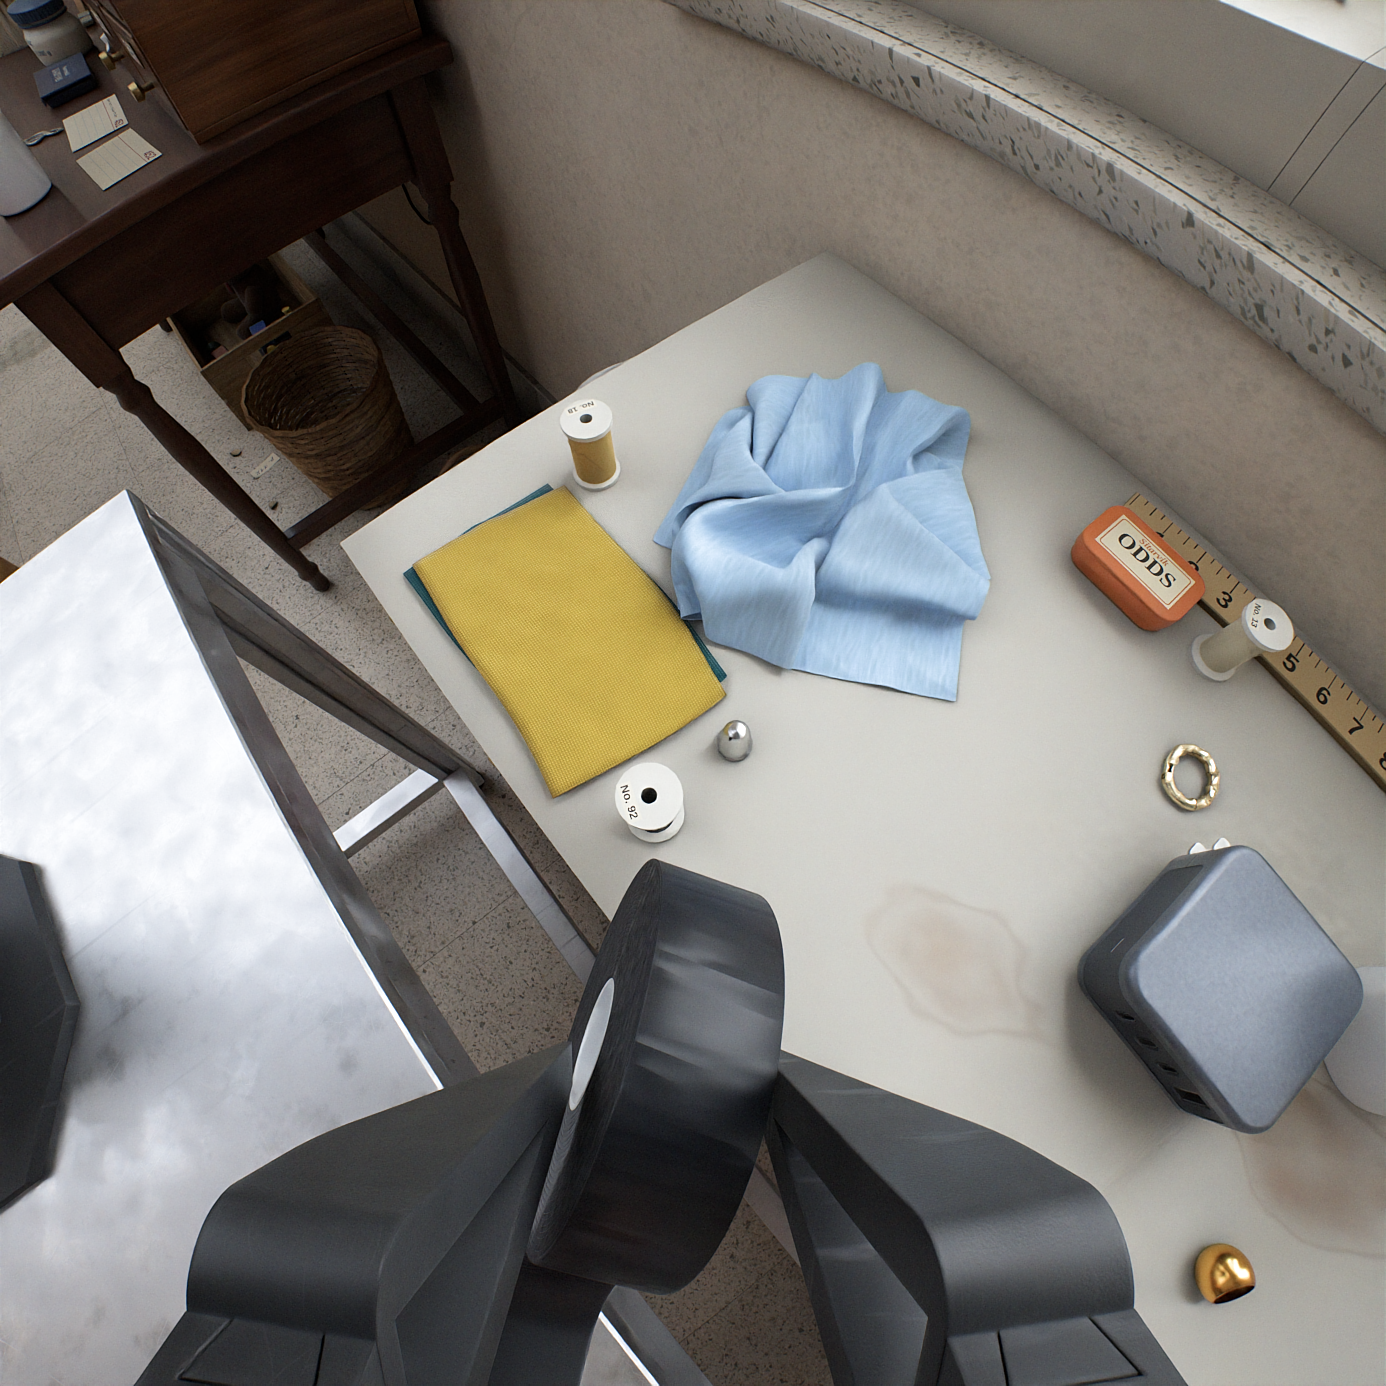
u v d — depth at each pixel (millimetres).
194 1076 260
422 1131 76
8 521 1360
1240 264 248
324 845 330
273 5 523
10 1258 230
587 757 315
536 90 604
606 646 335
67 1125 251
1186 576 318
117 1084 258
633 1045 100
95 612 348
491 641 339
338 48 592
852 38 319
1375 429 252
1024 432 382
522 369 1216
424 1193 61
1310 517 304
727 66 416
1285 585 338
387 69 615
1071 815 299
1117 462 374
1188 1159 242
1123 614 335
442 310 1366
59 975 270
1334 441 271
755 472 334
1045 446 377
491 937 1005
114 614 347
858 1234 86
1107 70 280
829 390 389
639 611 340
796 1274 821
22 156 536
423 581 353
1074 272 332
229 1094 258
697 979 109
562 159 658
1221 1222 232
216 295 1496
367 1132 74
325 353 1172
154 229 620
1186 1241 230
